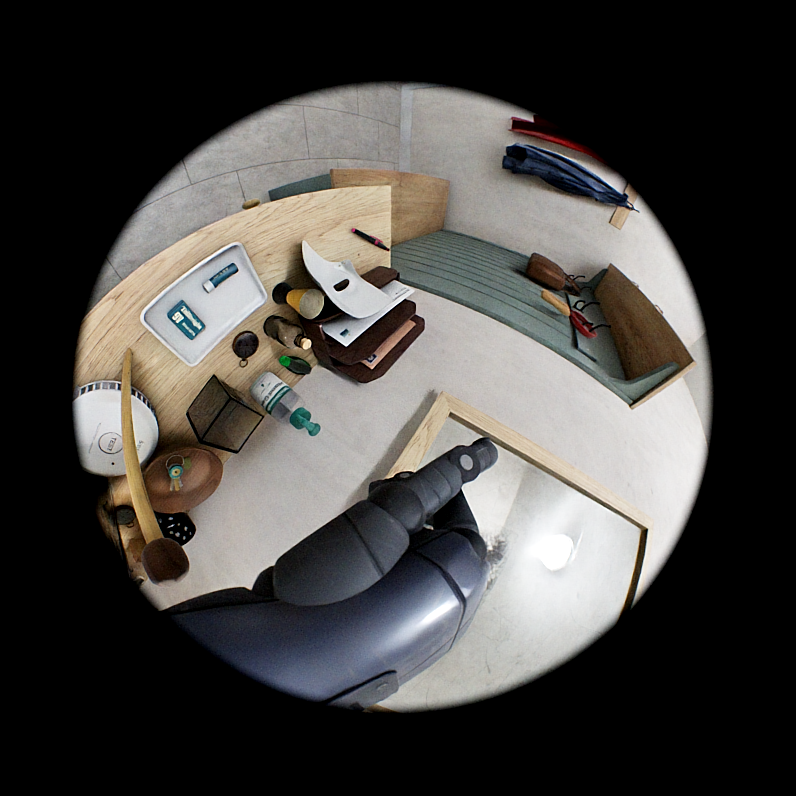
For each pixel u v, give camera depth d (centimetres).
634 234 42.4
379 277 38.7
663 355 26.8
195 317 15.3
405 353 45.8
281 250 21.7
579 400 39.7
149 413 13.1
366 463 32.4
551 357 47.5
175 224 30.3
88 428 5.7
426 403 38.8
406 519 5.3
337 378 41.7
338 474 31.2
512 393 40.4
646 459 29.0
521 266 85.5
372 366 39.1
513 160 52.9
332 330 33.0
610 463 30.1
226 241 14.6
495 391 40.6
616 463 29.9
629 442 32.4
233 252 16.0
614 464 29.8
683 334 47.5
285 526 25.9
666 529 16.7
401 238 88.3
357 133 52.9
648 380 30.0
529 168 50.0
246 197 45.8
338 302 27.5
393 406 38.3
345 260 31.3
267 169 42.5
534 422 36.5
